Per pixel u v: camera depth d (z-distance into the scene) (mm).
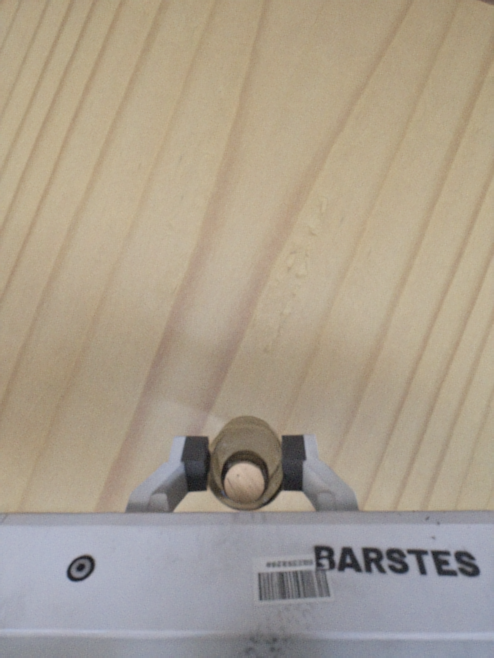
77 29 496
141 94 489
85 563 134
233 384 469
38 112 494
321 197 475
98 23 496
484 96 473
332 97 480
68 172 489
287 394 466
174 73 489
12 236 488
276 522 144
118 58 493
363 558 132
